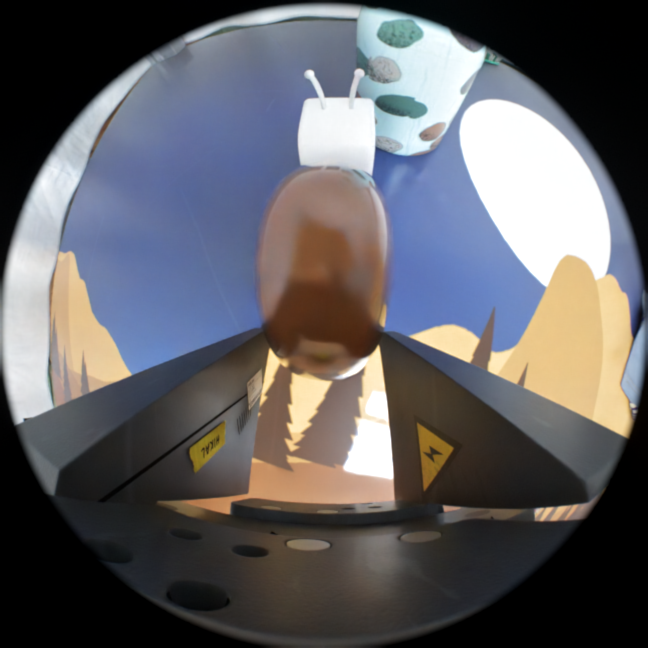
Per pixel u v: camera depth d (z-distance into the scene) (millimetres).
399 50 52
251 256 165
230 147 160
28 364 174
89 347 195
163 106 165
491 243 145
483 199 142
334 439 168
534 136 124
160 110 165
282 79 149
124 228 178
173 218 170
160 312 177
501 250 144
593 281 130
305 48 142
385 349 97
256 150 158
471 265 148
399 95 83
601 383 133
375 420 164
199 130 162
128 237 178
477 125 134
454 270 150
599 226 121
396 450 71
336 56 140
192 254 170
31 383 185
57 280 202
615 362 128
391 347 88
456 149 140
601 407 134
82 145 161
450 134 139
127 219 177
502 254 144
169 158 167
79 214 189
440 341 155
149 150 170
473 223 145
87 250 188
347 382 164
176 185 168
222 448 51
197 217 167
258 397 88
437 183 146
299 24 136
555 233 134
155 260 175
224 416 54
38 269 172
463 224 146
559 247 135
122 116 173
